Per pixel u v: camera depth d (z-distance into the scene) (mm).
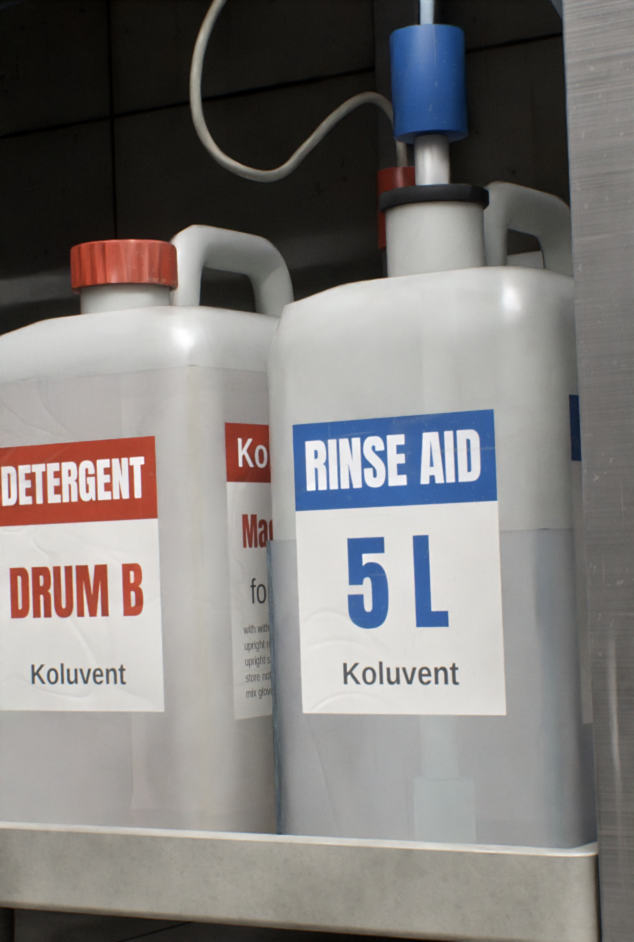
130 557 923
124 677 924
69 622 941
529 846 816
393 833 849
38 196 1761
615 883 737
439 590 839
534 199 952
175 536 912
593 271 746
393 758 849
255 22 1644
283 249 1626
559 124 1499
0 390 966
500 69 1526
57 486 946
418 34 882
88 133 1733
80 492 939
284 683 882
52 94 1755
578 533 832
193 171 1674
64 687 942
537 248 1507
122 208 1713
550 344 828
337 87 1602
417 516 845
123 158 1713
